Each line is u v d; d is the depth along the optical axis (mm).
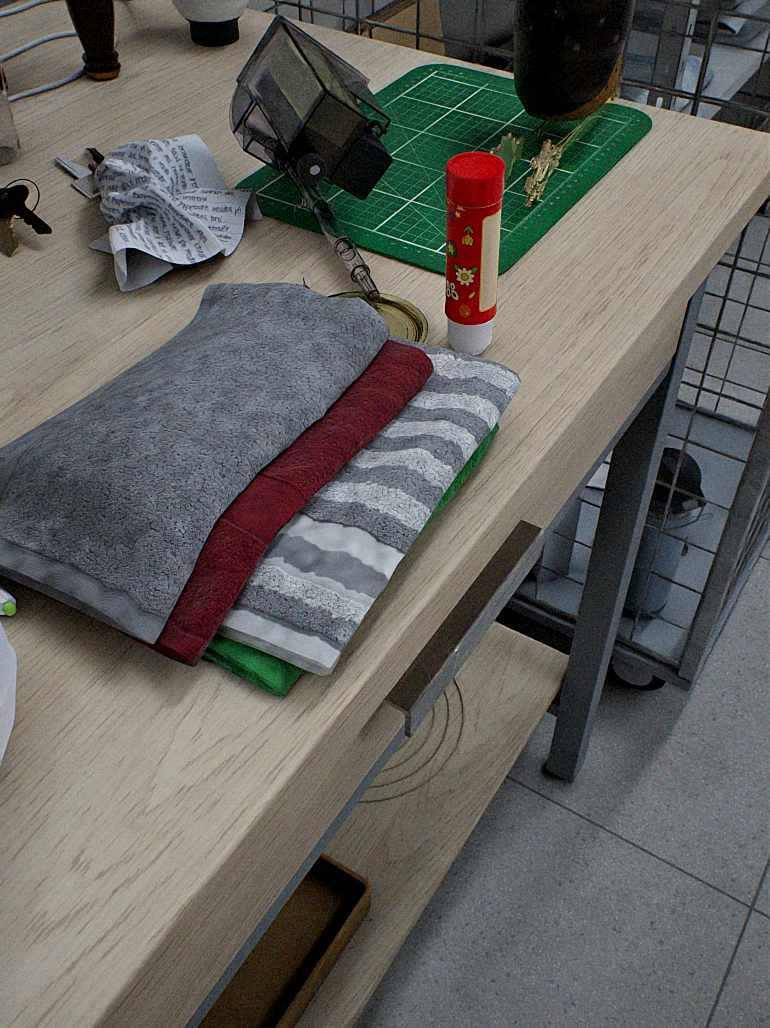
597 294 652
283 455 472
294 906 1061
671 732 1477
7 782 403
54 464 471
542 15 715
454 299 575
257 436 460
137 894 370
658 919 1283
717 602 1248
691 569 1504
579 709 1292
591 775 1426
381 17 1453
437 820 1135
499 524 522
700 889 1311
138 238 640
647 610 1417
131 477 448
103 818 392
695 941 1264
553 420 563
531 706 1243
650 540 1323
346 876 1052
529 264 678
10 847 383
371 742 583
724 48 1915
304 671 441
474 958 1247
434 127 818
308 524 459
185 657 429
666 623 1431
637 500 1030
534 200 725
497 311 638
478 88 872
